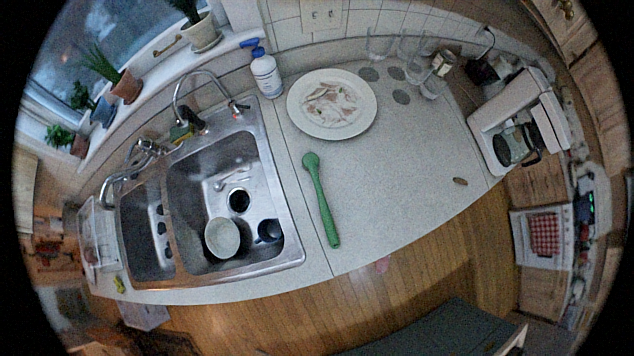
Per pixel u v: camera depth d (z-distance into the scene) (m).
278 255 0.398
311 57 0.473
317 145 0.464
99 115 0.205
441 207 0.426
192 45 0.287
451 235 1.261
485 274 1.142
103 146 0.300
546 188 0.722
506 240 1.212
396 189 0.438
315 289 1.180
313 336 1.071
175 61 0.296
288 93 0.479
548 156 0.659
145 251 0.483
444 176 0.447
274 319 1.107
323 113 0.479
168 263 0.548
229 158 0.585
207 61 0.331
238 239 0.581
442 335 0.705
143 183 0.445
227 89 0.463
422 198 0.432
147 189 0.489
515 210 1.149
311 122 0.466
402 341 0.854
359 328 1.089
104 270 0.319
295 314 1.124
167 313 1.015
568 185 0.439
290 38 0.390
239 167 0.648
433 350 0.610
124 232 0.402
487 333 0.452
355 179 0.444
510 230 1.236
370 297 1.159
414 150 0.464
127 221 0.438
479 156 0.463
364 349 0.917
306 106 0.484
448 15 0.355
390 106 0.496
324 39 0.429
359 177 0.445
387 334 1.061
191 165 0.513
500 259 1.165
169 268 0.537
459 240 1.247
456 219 1.293
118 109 0.274
